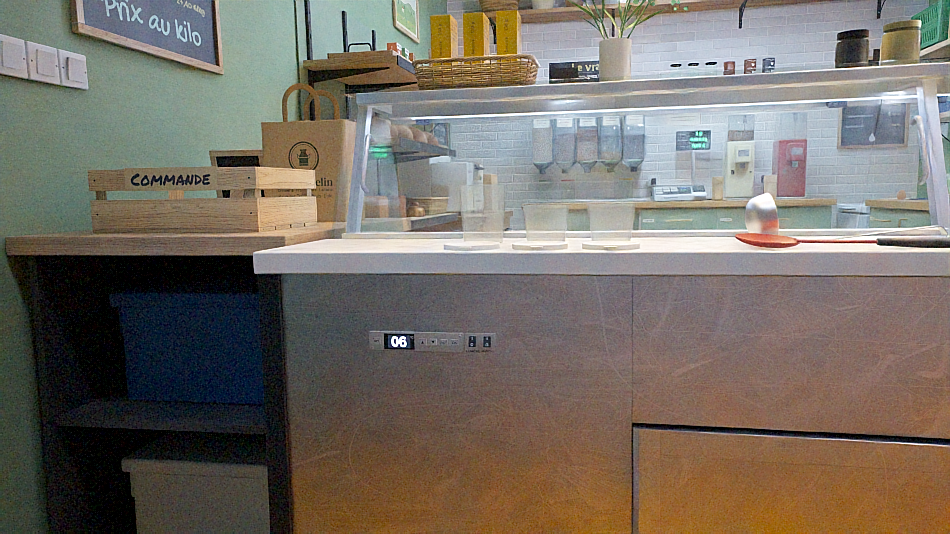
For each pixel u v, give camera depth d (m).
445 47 1.670
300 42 2.856
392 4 4.054
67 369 1.591
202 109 2.201
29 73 1.555
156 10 1.973
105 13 1.780
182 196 1.841
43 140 1.600
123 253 1.441
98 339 1.683
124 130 1.857
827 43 4.917
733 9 5.005
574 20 5.217
